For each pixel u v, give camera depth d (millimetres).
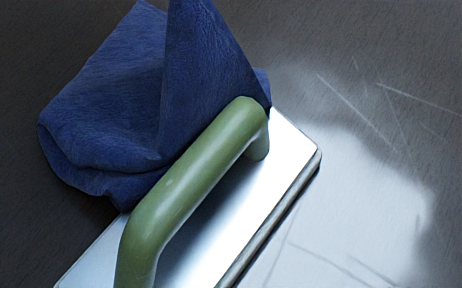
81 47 620
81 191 515
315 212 505
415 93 587
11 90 583
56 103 524
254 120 475
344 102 579
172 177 437
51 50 617
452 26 646
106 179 487
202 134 464
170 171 442
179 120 462
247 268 473
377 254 482
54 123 506
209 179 444
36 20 644
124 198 473
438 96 585
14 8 655
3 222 496
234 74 485
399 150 545
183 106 461
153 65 577
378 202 511
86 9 656
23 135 550
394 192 518
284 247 485
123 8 657
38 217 499
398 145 548
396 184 523
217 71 471
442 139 553
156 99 532
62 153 519
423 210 507
